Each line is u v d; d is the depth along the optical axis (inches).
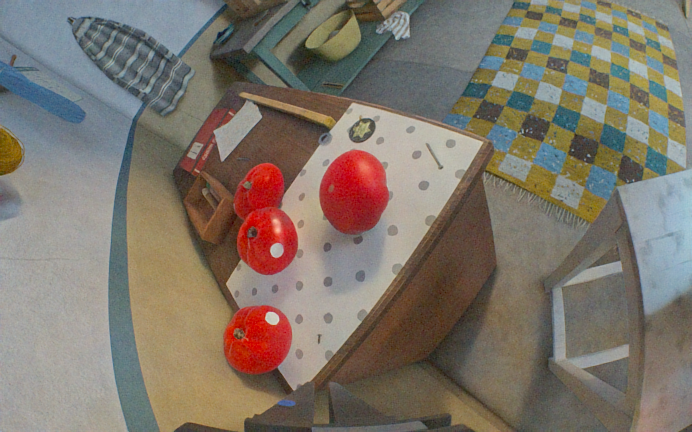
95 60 34.52
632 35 25.54
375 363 18.86
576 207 29.67
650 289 5.49
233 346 12.15
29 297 5.70
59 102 13.91
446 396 25.42
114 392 6.32
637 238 6.47
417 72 56.43
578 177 30.50
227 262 19.85
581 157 30.85
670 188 5.65
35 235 8.14
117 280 11.80
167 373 9.32
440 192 12.54
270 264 14.18
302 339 13.67
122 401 6.28
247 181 17.19
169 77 49.80
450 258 17.51
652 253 5.82
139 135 43.40
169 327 12.12
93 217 14.18
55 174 13.19
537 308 29.01
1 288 4.37
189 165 30.65
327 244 15.12
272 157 21.54
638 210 6.68
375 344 16.38
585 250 12.81
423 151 13.83
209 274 20.62
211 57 53.94
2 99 9.70
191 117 60.07
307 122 20.73
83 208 13.85
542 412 22.65
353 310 12.77
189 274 18.40
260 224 14.77
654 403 3.36
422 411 19.61
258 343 11.90
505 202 36.68
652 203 6.25
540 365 25.77
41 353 4.63
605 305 23.18
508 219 35.61
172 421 7.21
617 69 28.30
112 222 15.79
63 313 7.00
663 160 20.91
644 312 5.40
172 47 47.70
